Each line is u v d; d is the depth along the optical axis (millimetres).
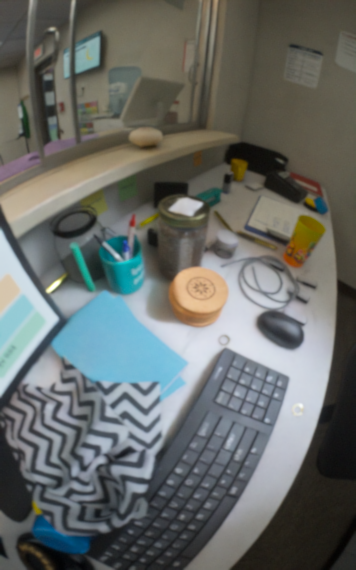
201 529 101
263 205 715
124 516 93
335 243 1238
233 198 742
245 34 552
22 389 204
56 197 262
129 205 610
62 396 238
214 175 913
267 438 208
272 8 415
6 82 1598
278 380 272
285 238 550
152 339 311
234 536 91
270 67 754
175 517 116
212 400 250
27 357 160
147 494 141
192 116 706
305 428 220
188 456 186
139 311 373
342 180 965
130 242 372
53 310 190
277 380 272
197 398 252
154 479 159
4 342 129
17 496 80
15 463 125
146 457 169
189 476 165
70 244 307
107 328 317
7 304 129
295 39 530
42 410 192
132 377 264
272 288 435
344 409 292
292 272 477
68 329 305
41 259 404
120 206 576
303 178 1063
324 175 1025
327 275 479
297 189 828
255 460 182
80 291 392
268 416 230
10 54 1018
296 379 286
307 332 355
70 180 301
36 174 330
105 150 451
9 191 284
